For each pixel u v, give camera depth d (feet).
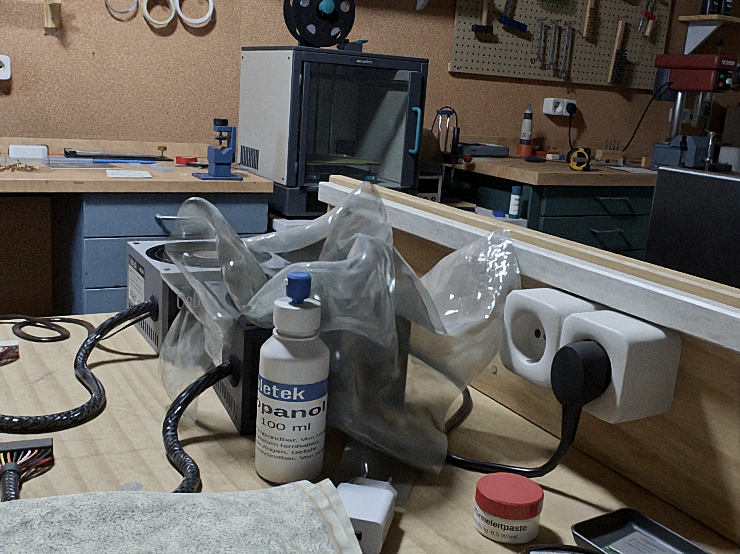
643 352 1.736
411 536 1.638
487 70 9.962
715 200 2.456
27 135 7.671
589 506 1.815
